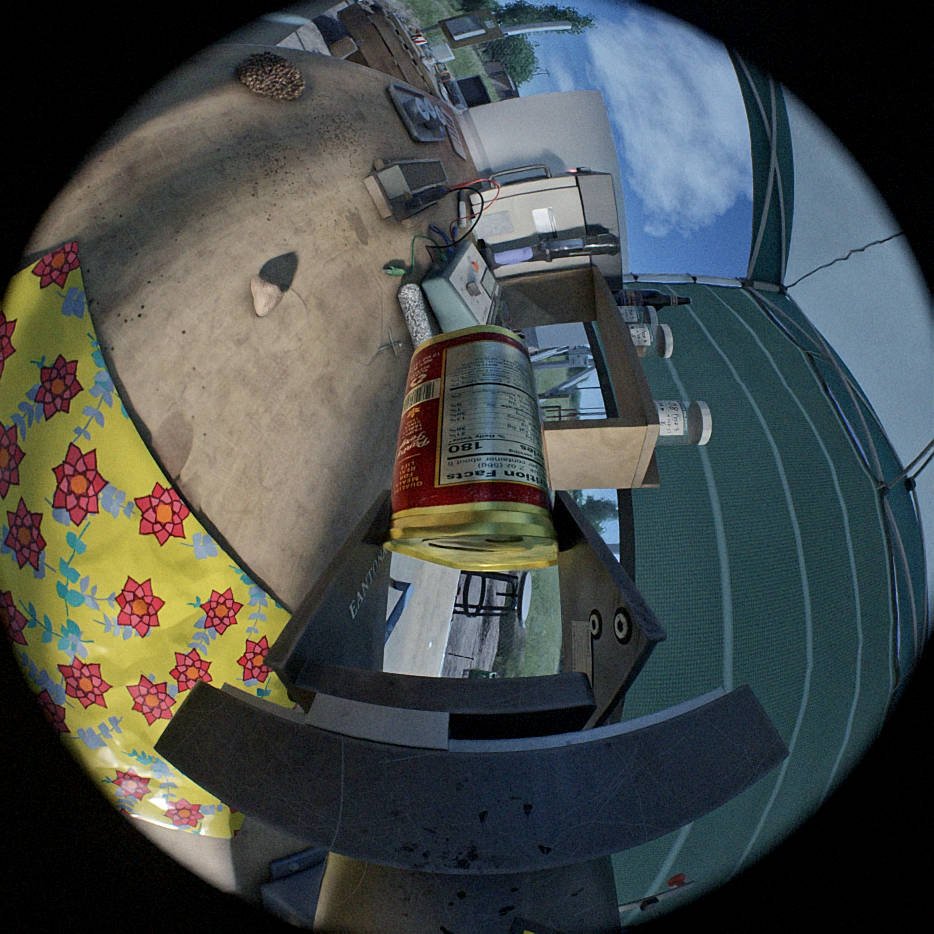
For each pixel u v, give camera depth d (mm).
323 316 207
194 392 115
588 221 523
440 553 119
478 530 70
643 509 490
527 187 485
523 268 679
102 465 62
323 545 210
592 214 504
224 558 128
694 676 293
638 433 333
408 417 99
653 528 463
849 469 282
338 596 58
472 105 1207
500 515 73
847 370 417
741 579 341
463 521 73
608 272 627
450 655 2205
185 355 106
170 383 99
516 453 82
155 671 66
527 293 705
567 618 84
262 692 127
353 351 246
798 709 141
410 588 287
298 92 82
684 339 684
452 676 2224
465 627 2559
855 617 151
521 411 91
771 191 371
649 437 334
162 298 83
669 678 313
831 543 263
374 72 157
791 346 515
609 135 621
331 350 220
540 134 706
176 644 85
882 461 242
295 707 147
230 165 85
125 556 70
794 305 620
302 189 154
